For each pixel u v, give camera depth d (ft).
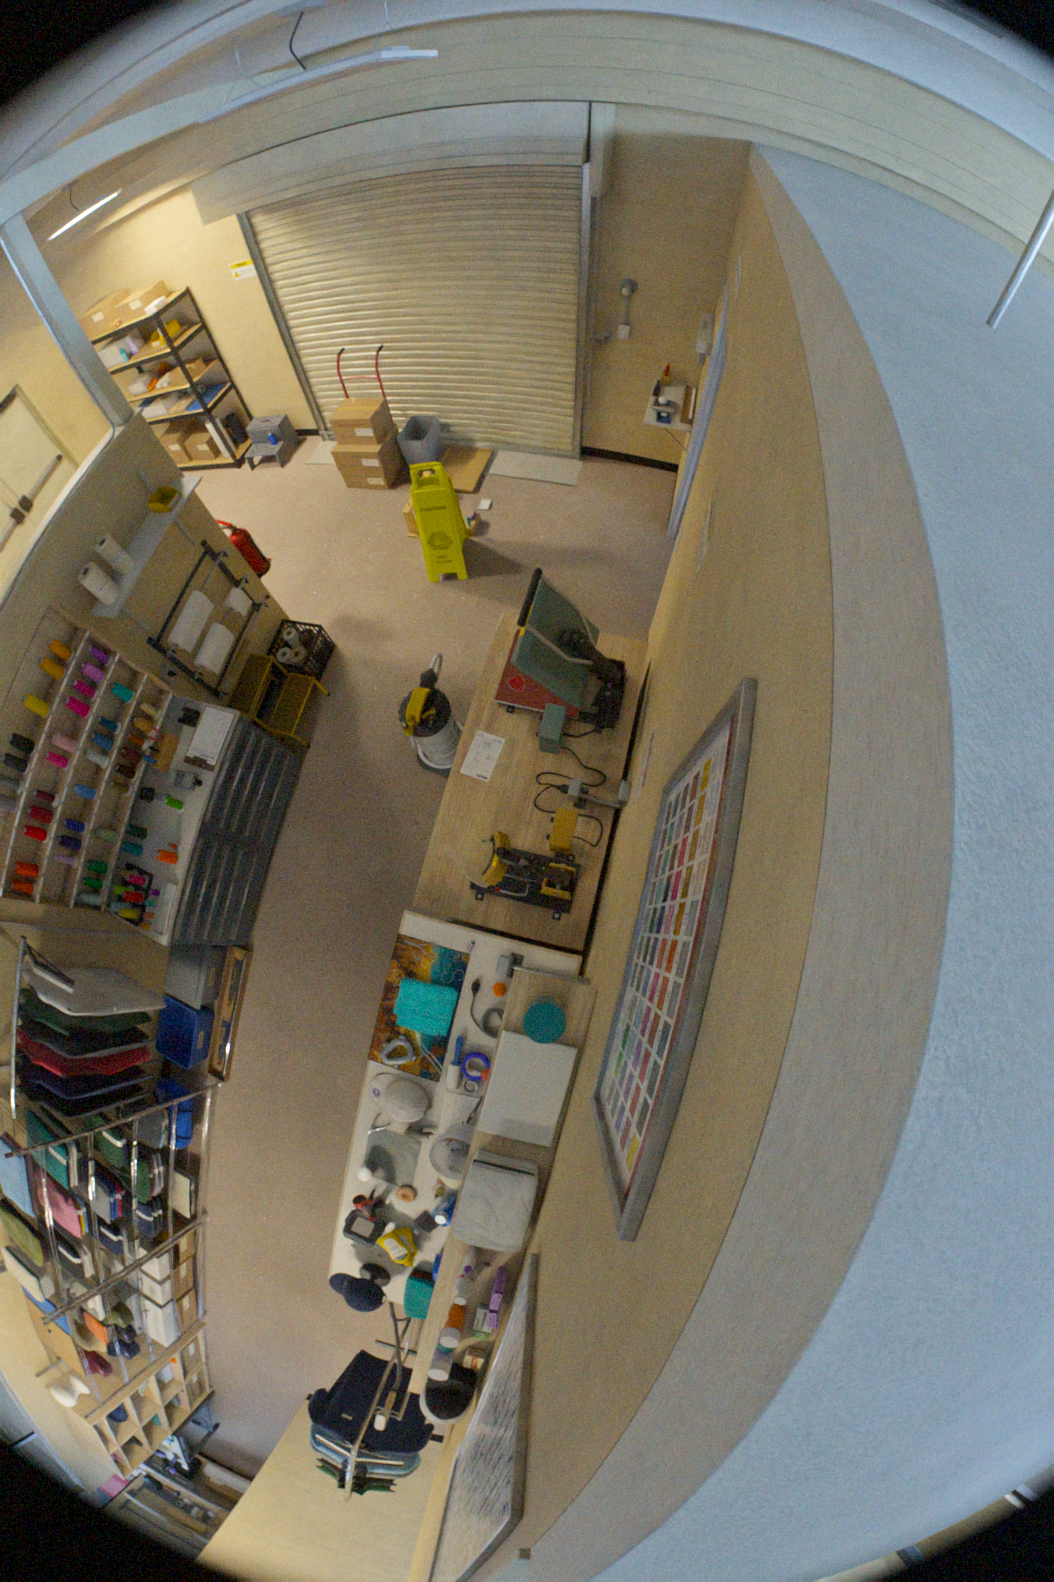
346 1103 8.580
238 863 8.440
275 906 9.688
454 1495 1.324
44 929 5.240
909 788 0.783
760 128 3.576
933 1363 0.337
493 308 8.859
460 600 11.687
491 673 8.257
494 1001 6.567
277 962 9.361
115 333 7.331
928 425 0.932
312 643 10.365
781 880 1.279
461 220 6.594
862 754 0.987
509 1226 3.708
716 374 7.508
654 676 7.089
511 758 7.861
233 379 11.218
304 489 12.935
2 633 3.955
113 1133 5.335
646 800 4.800
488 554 12.075
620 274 7.660
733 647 2.474
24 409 7.741
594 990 4.741
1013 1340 0.306
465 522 12.389
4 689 4.195
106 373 3.933
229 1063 8.580
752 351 3.080
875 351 1.039
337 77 1.264
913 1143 0.510
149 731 7.103
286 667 10.413
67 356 3.111
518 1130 4.271
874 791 0.907
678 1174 1.257
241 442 13.314
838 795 1.065
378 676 11.133
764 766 1.645
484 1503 0.802
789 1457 0.281
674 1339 0.748
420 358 10.498
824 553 1.380
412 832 10.172
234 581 8.599
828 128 2.929
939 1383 0.305
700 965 1.634
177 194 4.524
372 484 12.641
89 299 6.741
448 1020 6.424
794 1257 0.579
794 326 1.872
